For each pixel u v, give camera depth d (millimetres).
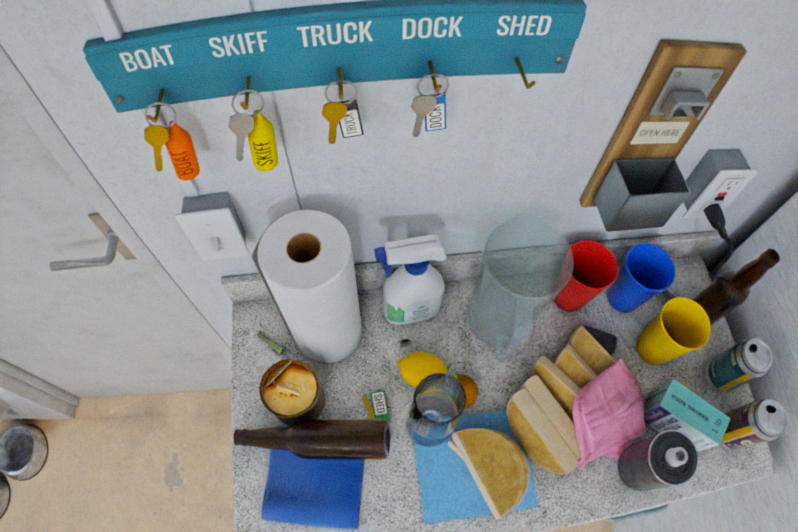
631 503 714
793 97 556
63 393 1565
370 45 438
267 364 821
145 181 585
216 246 651
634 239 855
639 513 807
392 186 659
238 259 779
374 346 837
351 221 722
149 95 451
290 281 580
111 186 583
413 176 645
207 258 697
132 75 426
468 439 708
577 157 642
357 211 701
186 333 1220
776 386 767
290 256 622
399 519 710
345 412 786
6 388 1280
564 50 461
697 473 731
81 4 366
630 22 450
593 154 639
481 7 411
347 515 700
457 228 771
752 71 513
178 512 1500
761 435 652
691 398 706
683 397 707
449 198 698
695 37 468
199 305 909
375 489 731
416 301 765
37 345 1199
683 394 709
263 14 402
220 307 926
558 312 866
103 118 485
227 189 623
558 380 743
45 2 356
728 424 718
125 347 1265
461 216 742
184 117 505
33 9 359
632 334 846
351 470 737
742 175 626
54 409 1512
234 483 731
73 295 978
